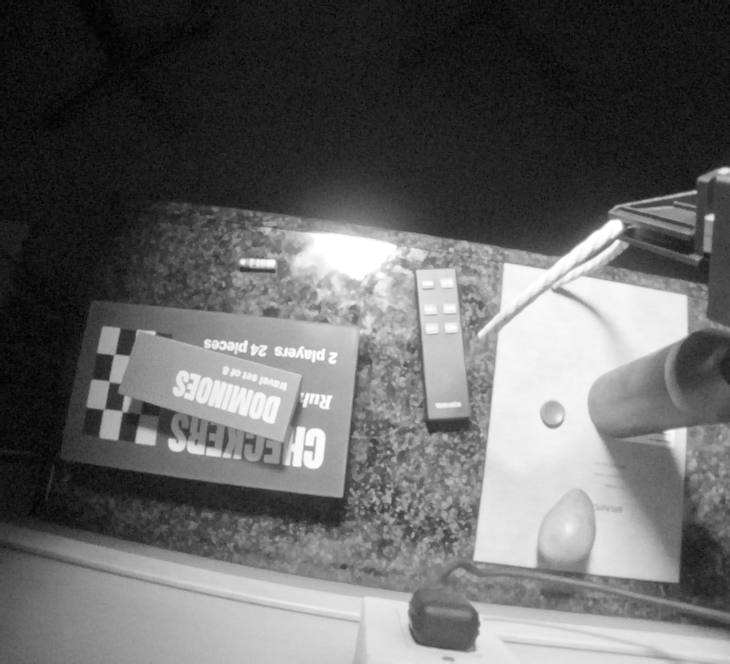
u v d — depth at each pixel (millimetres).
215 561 541
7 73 1649
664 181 1559
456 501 566
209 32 1683
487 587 545
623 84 1645
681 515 557
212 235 637
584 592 543
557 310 613
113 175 1552
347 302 618
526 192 1542
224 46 1668
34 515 564
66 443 536
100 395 548
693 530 557
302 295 619
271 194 1534
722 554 551
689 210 355
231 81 1632
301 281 623
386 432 583
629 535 553
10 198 1535
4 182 1549
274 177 1548
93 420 542
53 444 582
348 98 1616
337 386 552
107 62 1554
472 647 233
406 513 563
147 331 565
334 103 1611
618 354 601
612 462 572
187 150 1571
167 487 567
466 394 573
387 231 649
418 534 558
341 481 530
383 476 572
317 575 547
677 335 606
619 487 565
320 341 563
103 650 254
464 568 391
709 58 1679
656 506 560
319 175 1549
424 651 222
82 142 1581
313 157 1564
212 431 540
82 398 547
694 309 619
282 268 627
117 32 1450
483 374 599
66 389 598
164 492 566
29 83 1639
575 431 580
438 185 1544
